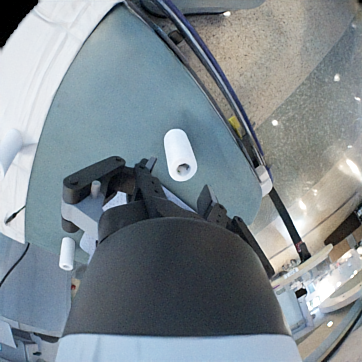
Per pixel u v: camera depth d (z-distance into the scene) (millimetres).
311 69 755
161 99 226
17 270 595
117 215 68
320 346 3007
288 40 606
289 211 2284
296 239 861
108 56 149
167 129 269
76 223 67
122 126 237
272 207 2023
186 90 231
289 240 3449
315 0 329
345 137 1356
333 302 4776
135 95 208
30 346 280
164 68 193
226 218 113
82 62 138
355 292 3627
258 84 835
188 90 234
